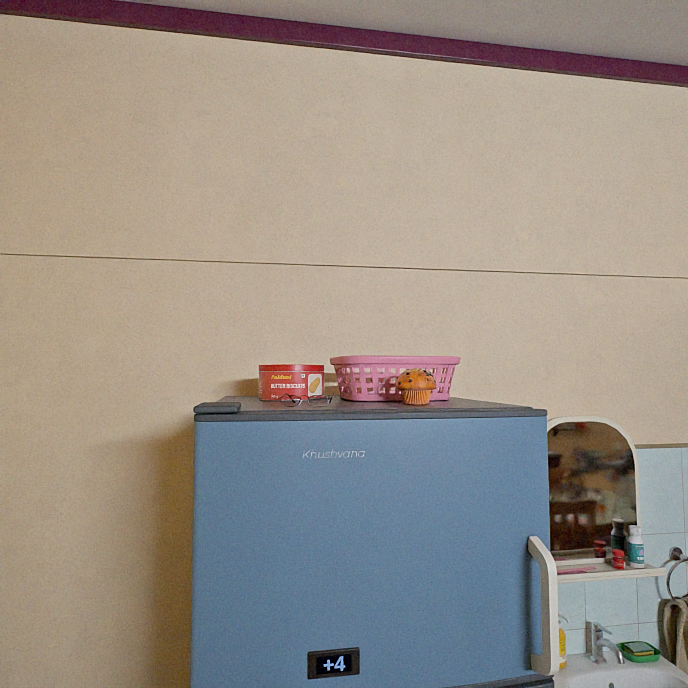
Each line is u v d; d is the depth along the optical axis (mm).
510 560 888
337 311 1578
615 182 1757
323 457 839
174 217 1500
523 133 1709
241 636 806
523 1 1496
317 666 812
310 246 1563
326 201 1580
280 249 1547
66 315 1445
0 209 1422
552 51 1719
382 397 1145
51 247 1438
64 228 1447
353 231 1589
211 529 812
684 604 1635
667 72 1791
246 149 1549
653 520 1707
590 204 1735
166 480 1462
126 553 1432
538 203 1702
